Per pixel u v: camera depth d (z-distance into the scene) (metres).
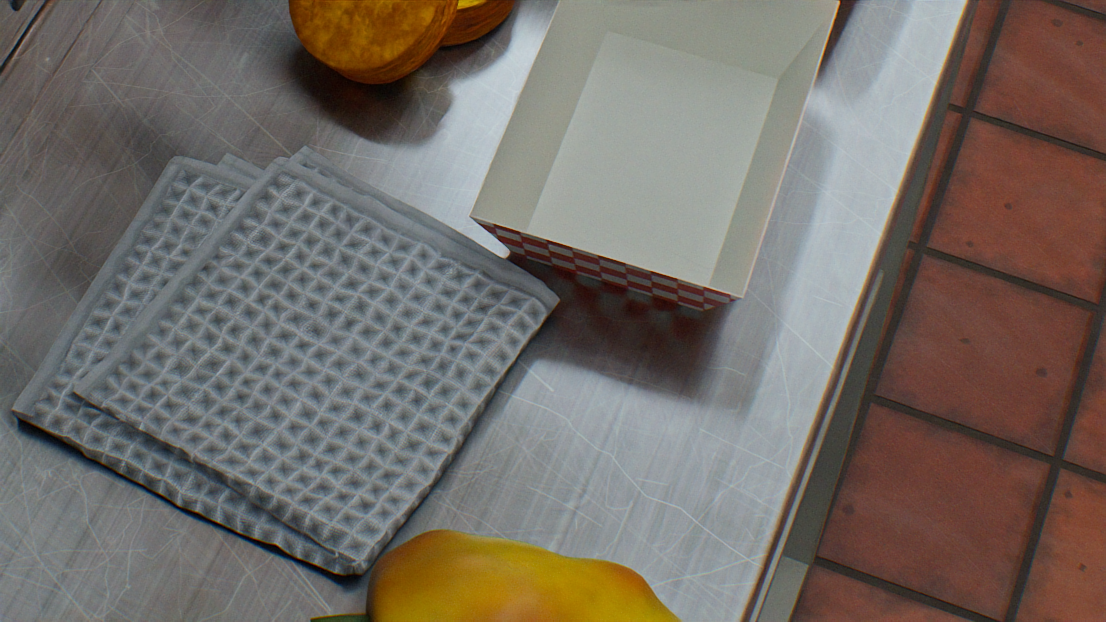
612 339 1.057
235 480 0.994
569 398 1.039
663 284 1.045
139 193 1.101
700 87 1.143
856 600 1.970
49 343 1.052
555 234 1.090
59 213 1.094
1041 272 2.172
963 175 2.237
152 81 1.141
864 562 1.992
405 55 1.114
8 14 1.035
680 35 1.153
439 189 1.105
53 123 1.121
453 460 1.019
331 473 1.001
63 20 1.094
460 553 0.934
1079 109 2.287
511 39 1.160
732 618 0.976
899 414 2.079
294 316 1.048
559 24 1.119
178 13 1.167
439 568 0.928
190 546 0.992
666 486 1.013
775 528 1.001
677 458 1.021
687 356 1.052
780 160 1.074
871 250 1.088
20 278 1.072
